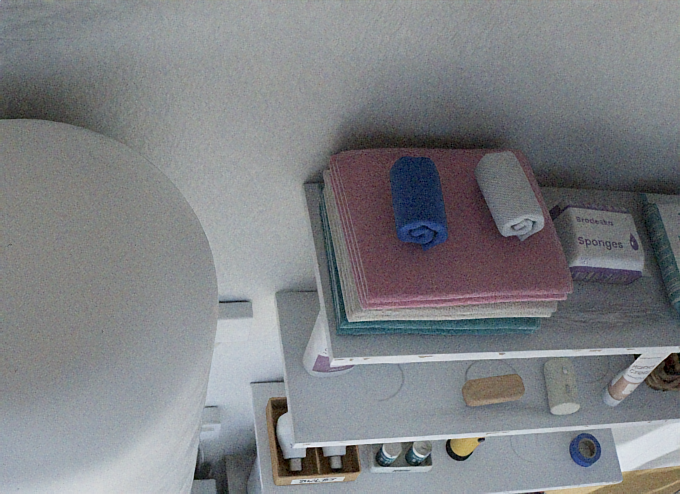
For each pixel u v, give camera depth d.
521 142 0.926
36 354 0.658
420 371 1.181
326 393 1.165
